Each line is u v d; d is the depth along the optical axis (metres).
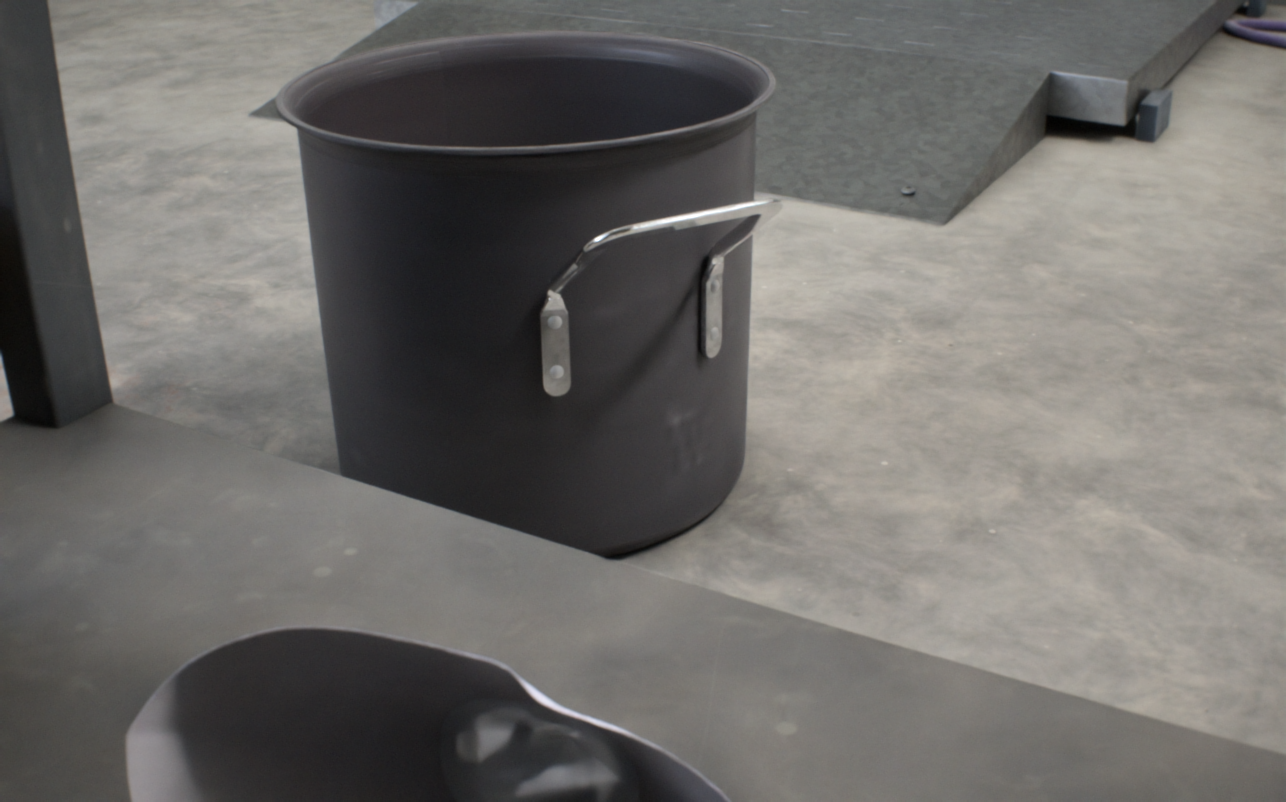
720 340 0.914
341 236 0.874
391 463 0.925
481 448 0.889
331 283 0.906
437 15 2.187
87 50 2.448
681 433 0.922
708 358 0.918
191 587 0.592
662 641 0.555
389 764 0.454
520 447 0.886
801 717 0.511
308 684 0.426
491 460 0.892
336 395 0.959
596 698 0.524
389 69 1.031
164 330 1.300
